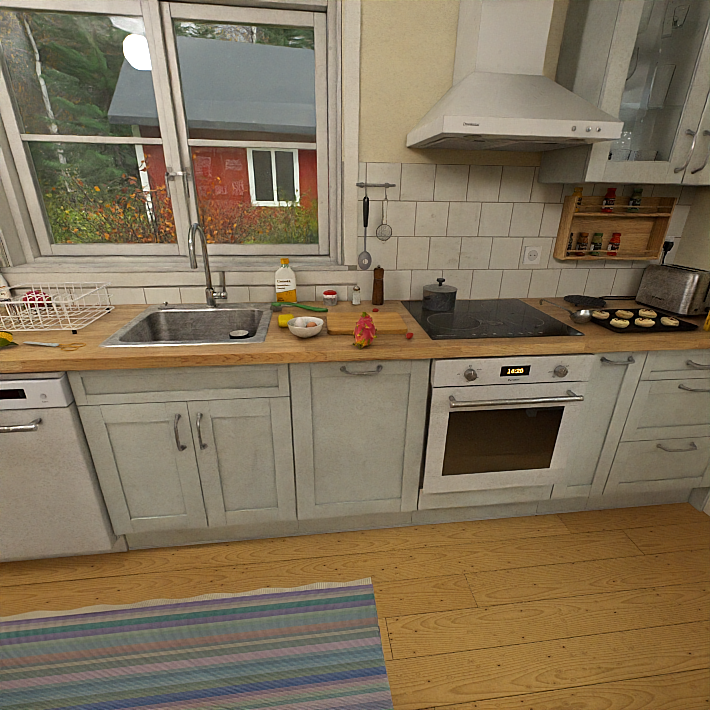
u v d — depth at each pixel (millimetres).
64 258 1751
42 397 1240
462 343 1376
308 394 1391
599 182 1511
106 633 1327
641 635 1356
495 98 1280
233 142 1704
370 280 1860
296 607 1420
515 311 1732
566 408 1501
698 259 1884
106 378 1288
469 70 1417
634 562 1623
